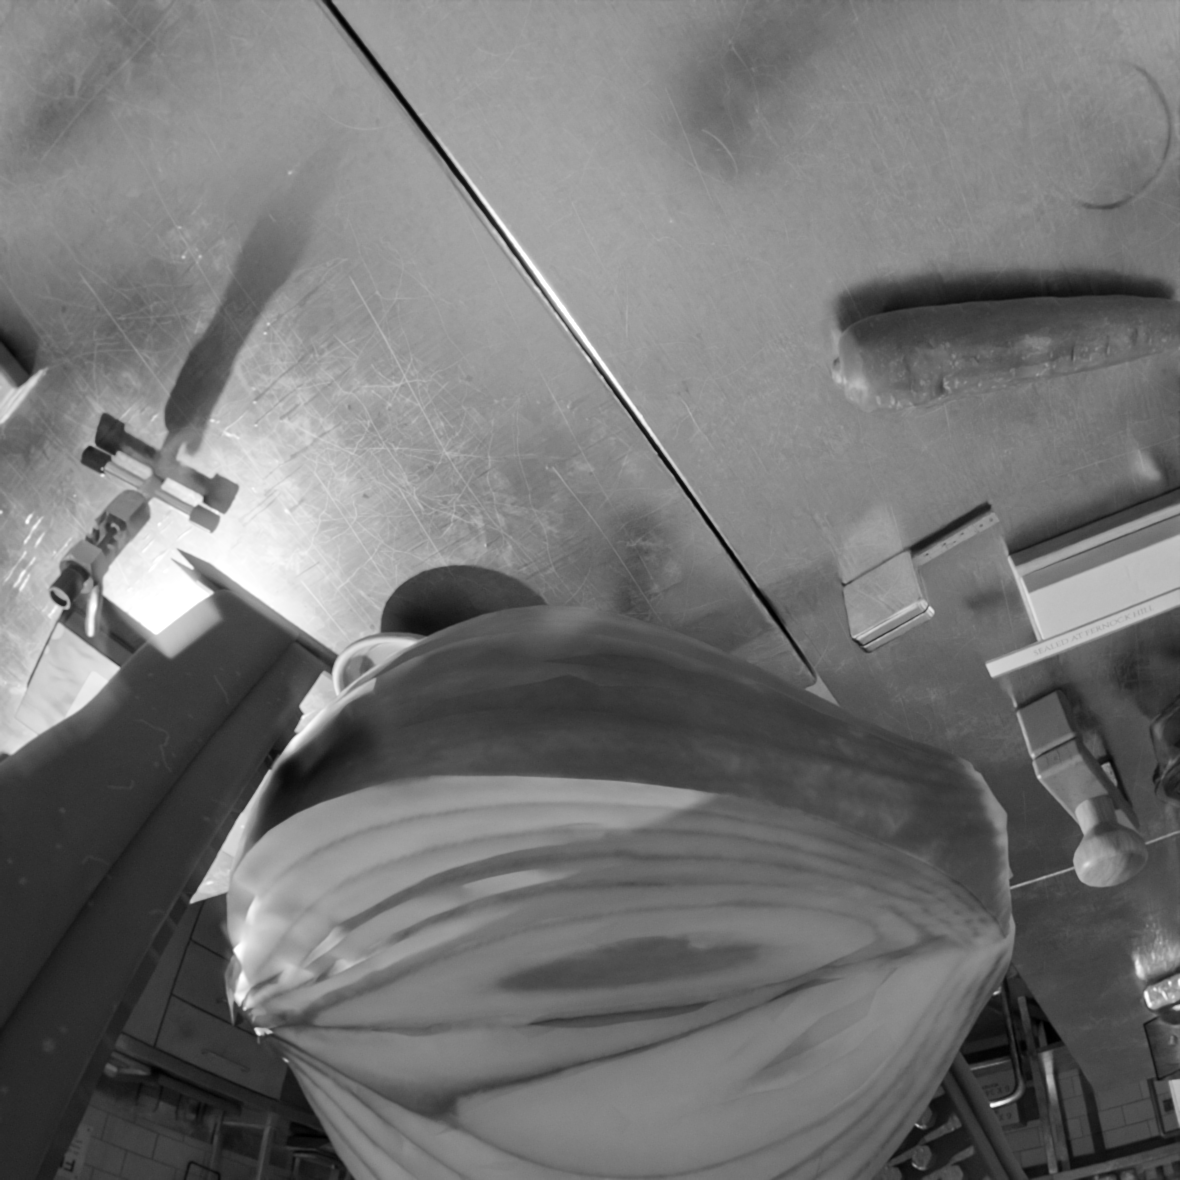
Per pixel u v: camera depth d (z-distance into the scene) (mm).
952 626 416
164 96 209
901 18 214
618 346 305
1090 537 361
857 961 72
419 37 212
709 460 344
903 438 336
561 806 52
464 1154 64
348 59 214
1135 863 407
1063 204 260
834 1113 64
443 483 348
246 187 243
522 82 228
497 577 388
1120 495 355
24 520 343
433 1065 69
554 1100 67
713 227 271
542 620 67
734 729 59
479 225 266
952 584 395
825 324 299
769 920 64
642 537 373
